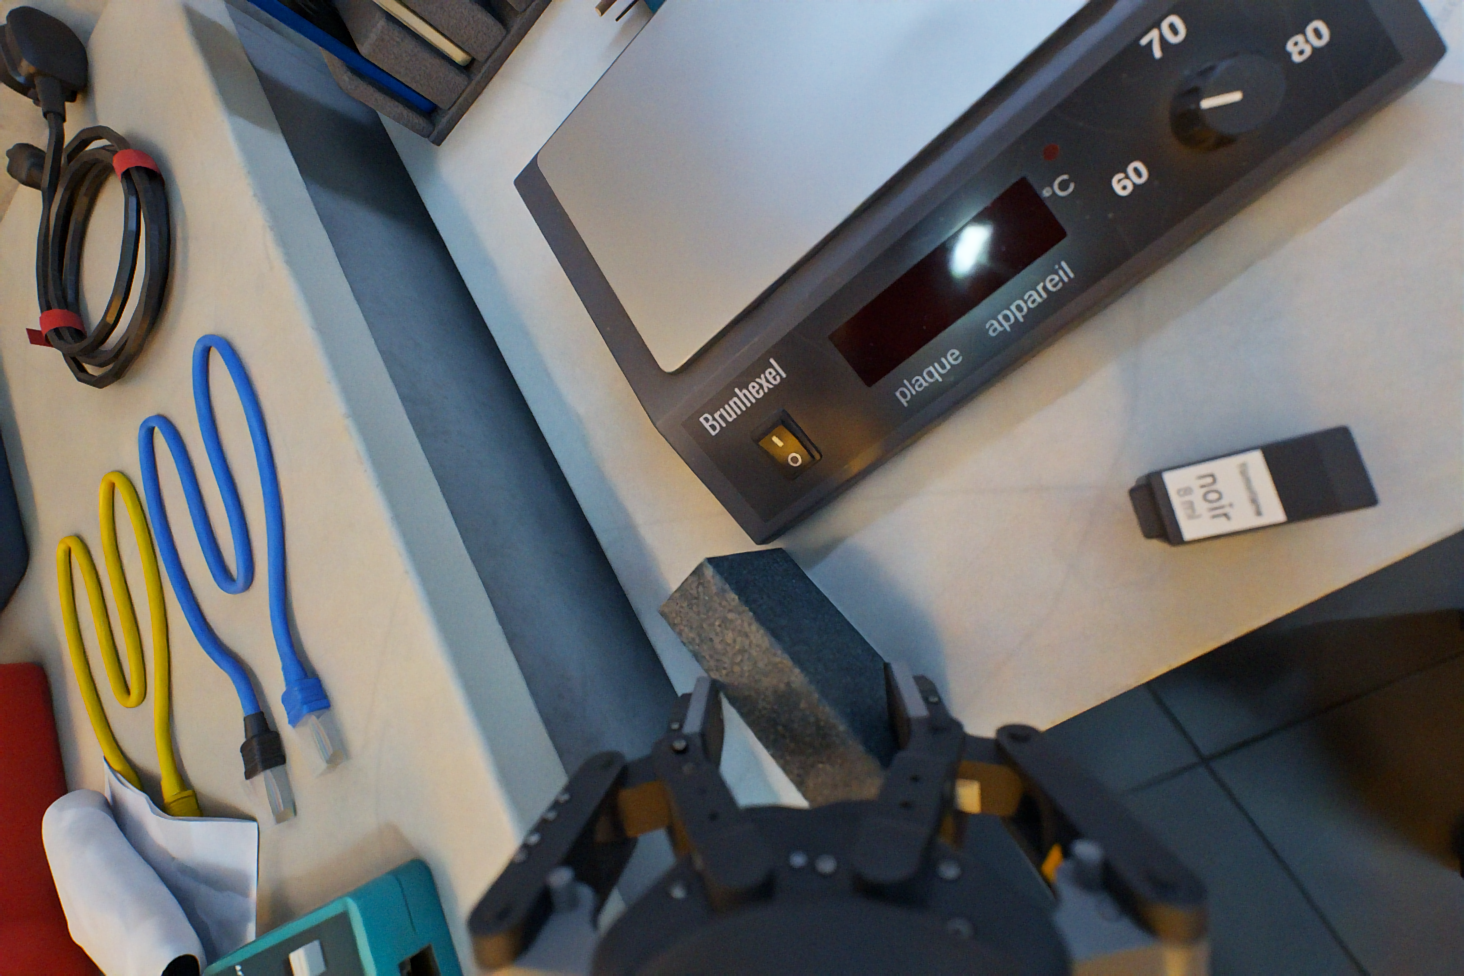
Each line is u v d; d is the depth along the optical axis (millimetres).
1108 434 224
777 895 122
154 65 346
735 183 237
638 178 257
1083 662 224
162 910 249
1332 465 166
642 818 171
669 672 300
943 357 225
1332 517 196
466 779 219
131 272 317
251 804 276
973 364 224
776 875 127
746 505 258
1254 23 181
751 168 234
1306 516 168
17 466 409
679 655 298
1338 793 790
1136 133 194
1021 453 236
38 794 343
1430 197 189
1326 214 200
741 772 282
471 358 377
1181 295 216
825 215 221
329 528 259
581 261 275
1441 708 753
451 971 212
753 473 253
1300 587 199
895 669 205
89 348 330
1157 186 198
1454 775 745
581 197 270
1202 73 181
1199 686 857
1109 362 225
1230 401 209
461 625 240
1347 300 197
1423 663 761
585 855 148
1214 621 208
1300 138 188
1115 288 209
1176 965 111
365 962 198
